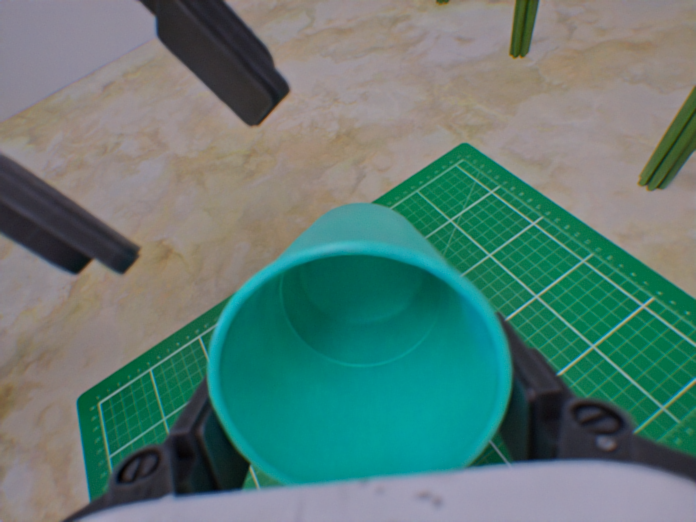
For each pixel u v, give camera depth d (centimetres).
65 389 33.9
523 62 44.0
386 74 48.7
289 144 45.4
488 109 41.1
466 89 43.6
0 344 38.5
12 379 35.8
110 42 68.1
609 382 24.5
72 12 62.7
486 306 8.3
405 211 35.7
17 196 7.6
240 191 42.9
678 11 42.7
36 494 29.3
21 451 31.6
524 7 39.8
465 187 35.7
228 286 36.0
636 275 27.8
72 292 40.2
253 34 10.5
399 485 5.0
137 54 69.1
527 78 42.3
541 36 45.8
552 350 26.3
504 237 31.9
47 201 7.9
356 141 43.0
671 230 29.4
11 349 37.8
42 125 62.4
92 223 8.4
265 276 8.2
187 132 51.7
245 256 37.5
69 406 32.8
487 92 42.6
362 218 12.1
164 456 8.1
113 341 35.5
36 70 64.9
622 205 31.4
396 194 37.1
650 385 24.0
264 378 11.9
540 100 40.1
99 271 41.0
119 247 8.6
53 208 7.9
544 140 37.0
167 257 39.9
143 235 42.5
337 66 52.2
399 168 39.3
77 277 41.3
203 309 35.2
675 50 39.6
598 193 32.5
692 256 28.0
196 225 41.5
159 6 9.6
